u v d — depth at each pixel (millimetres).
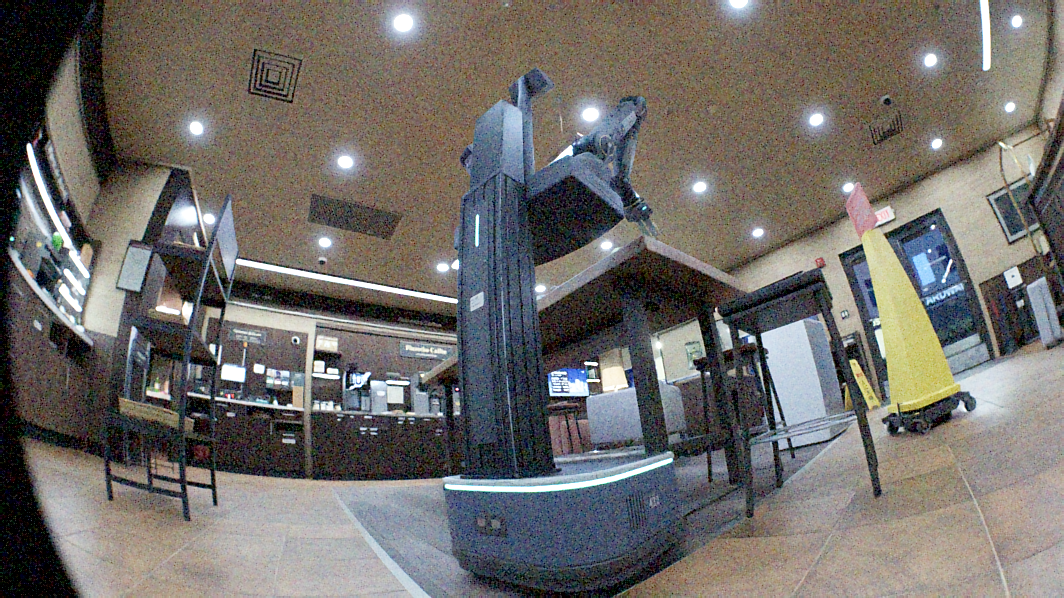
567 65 2276
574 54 2193
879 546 428
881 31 1818
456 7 1662
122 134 881
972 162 3068
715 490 1455
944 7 1340
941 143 3034
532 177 931
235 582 338
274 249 3396
